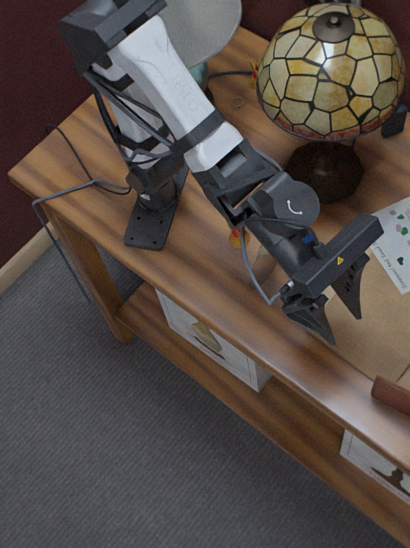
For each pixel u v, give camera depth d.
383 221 1.135
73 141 1.295
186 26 1.013
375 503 1.478
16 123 1.742
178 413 1.814
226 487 1.713
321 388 1.021
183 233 1.173
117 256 1.172
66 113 1.866
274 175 0.868
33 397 1.881
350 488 1.497
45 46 1.681
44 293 2.029
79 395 1.869
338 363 1.036
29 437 1.831
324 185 1.160
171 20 1.000
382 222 1.134
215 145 0.865
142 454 1.775
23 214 1.951
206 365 1.665
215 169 0.866
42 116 1.801
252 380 1.571
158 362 1.887
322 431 1.560
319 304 0.854
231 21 1.066
